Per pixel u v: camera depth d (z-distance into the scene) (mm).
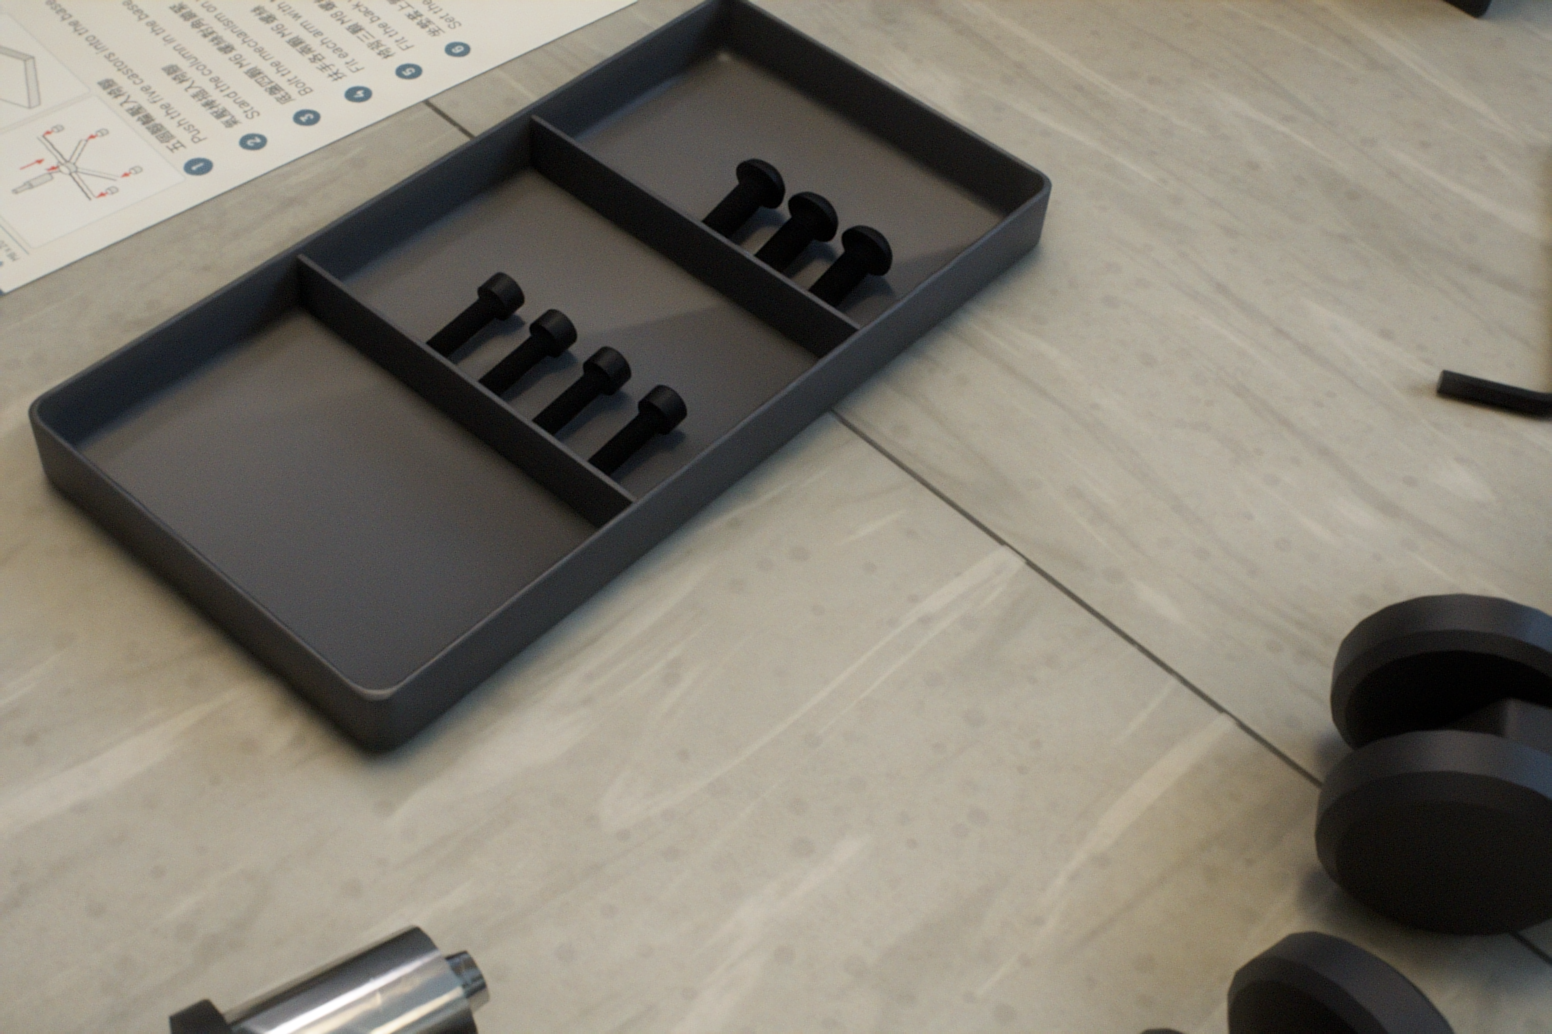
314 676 397
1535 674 381
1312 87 569
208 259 490
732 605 434
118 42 540
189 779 395
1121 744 418
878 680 424
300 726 405
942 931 387
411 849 389
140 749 399
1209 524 459
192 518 435
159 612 421
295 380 463
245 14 552
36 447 447
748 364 478
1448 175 548
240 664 414
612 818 397
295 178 511
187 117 522
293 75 536
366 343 467
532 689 415
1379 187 542
